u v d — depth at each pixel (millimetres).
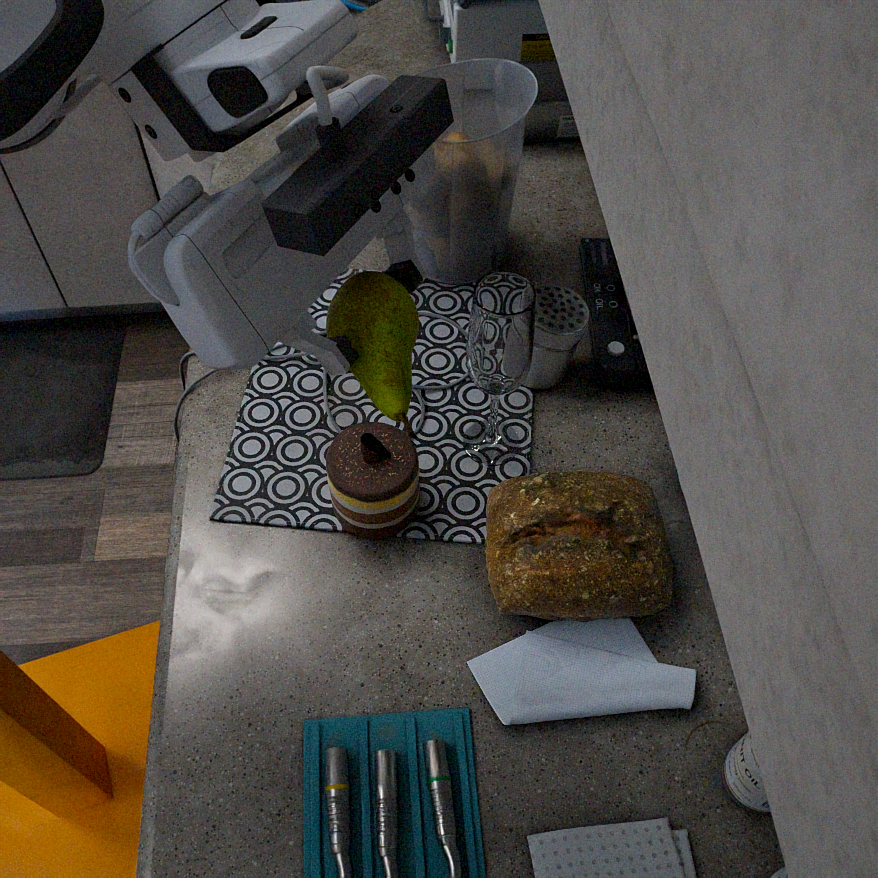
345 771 691
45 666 1678
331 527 836
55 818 1513
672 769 710
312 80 384
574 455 892
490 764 712
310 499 854
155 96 412
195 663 760
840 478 160
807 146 164
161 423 2039
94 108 1684
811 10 158
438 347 970
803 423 174
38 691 1308
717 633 780
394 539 834
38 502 1910
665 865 659
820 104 158
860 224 147
